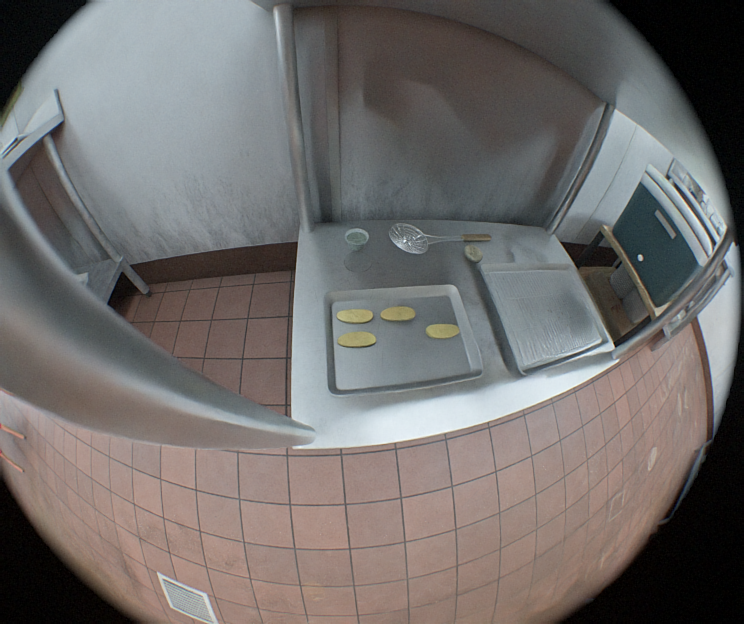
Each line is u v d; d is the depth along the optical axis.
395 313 0.538
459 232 0.720
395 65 0.367
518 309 0.554
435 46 0.316
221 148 0.500
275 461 0.553
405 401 0.439
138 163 0.455
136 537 0.279
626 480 0.287
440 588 0.280
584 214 0.711
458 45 0.303
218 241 0.769
